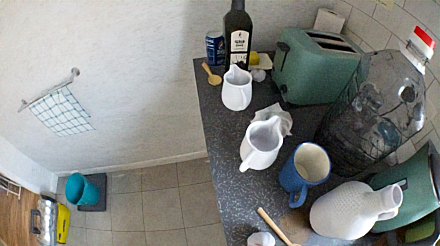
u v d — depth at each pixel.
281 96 0.458
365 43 0.383
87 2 0.278
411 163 0.153
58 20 0.262
